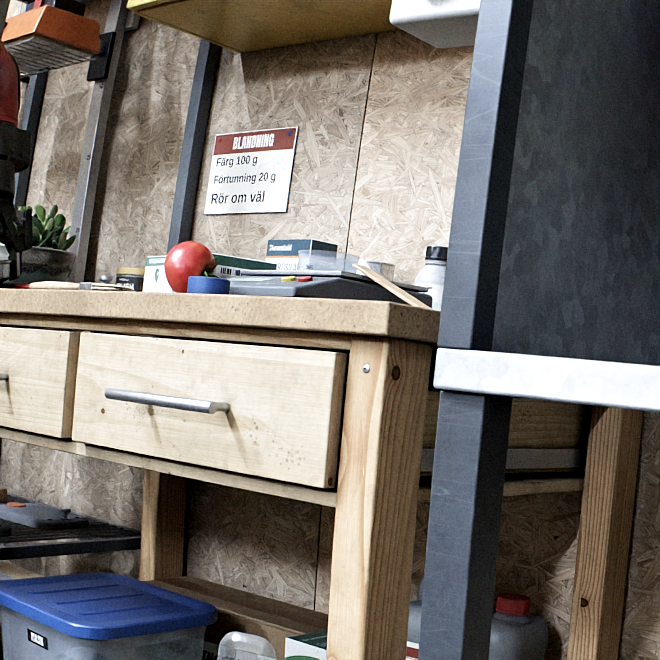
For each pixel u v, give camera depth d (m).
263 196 1.776
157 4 1.543
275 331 1.008
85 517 1.855
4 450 2.128
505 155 0.775
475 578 0.786
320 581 1.715
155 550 1.775
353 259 1.692
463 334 0.768
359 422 0.957
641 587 1.474
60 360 1.137
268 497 1.765
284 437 0.978
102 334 1.102
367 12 1.575
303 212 1.741
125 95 1.968
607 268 0.985
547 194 0.872
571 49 0.877
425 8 0.801
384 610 0.980
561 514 1.527
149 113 1.930
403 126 1.655
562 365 0.734
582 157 0.918
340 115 1.712
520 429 1.288
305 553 1.729
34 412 1.159
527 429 1.303
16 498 2.049
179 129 1.887
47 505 2.026
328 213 1.717
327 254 1.614
